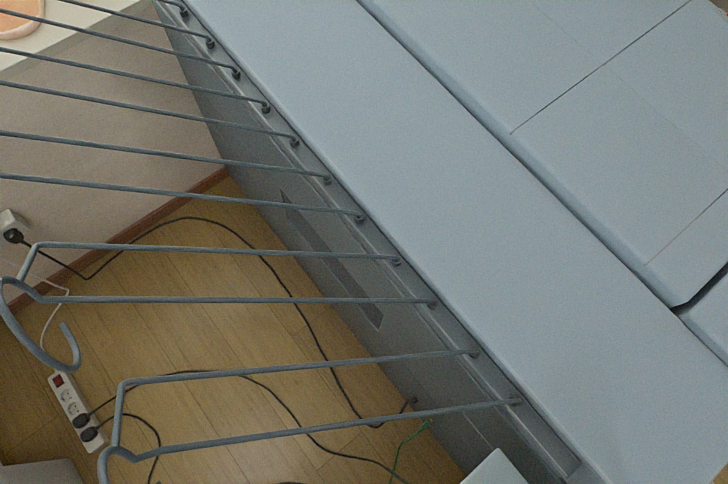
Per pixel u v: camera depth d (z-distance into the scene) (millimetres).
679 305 729
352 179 742
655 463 614
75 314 1758
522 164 784
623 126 772
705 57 830
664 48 833
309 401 1682
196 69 1161
